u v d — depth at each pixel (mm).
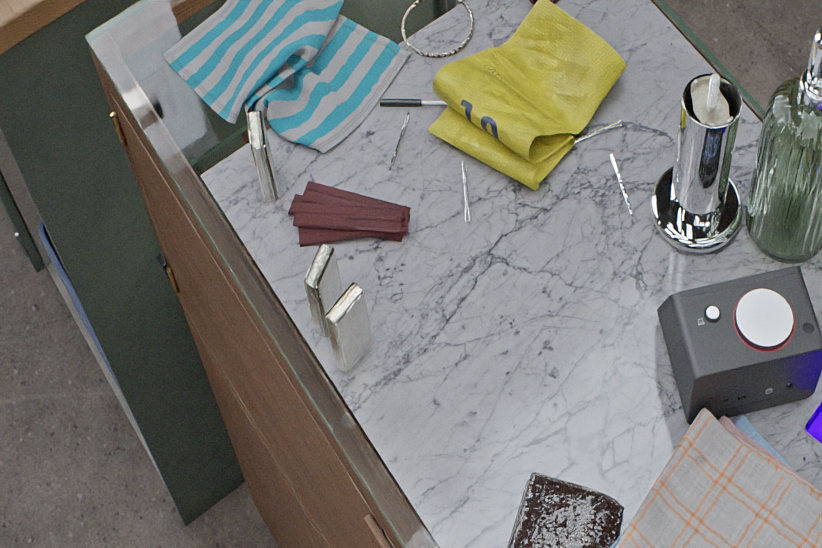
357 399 1000
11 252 2221
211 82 1135
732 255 1049
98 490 2027
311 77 1114
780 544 930
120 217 1474
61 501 2020
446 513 959
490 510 959
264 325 1035
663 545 930
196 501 1971
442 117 1098
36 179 1353
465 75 1084
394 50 1144
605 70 1097
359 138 1106
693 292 956
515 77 1115
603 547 932
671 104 1115
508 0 1169
